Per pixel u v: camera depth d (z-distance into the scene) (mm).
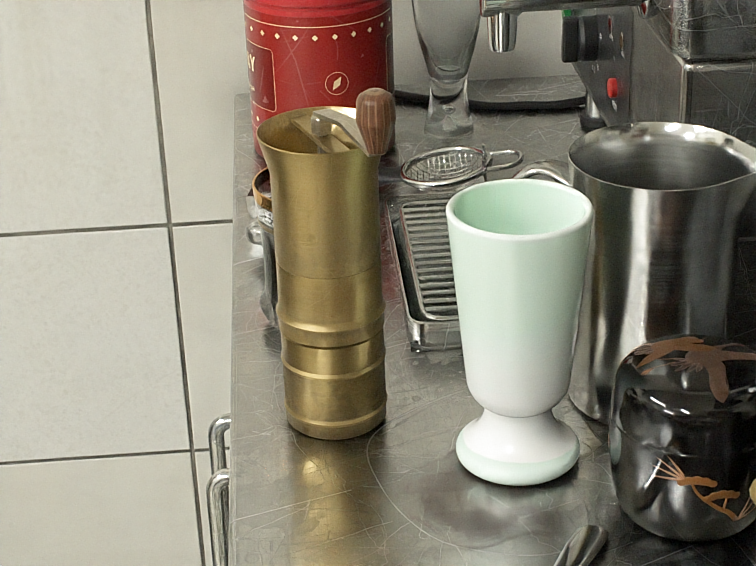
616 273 863
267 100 1251
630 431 786
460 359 981
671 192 827
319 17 1204
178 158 1473
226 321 1552
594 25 1169
